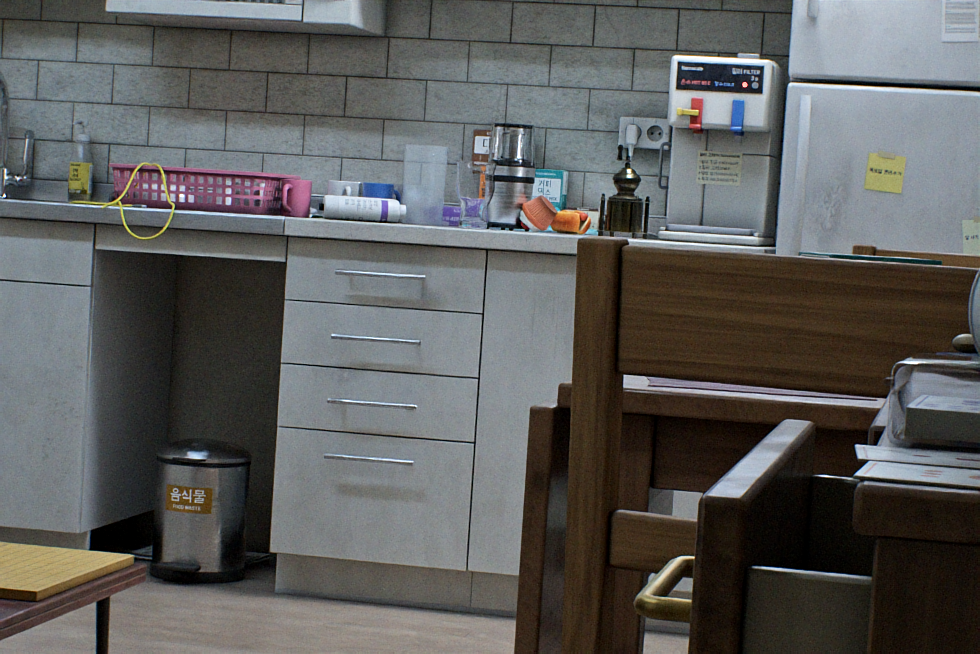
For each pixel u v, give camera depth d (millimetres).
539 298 4980
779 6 5403
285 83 5658
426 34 5581
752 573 854
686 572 1095
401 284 5042
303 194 5309
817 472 2193
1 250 5234
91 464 5273
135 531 5708
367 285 5058
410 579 5128
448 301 5022
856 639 847
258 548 5726
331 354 5081
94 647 4448
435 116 5583
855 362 1692
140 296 5505
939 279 1660
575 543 1794
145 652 4431
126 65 5742
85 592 3700
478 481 5022
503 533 5014
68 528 5223
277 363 5699
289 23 5367
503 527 5014
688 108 5053
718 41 5435
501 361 5002
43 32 5785
